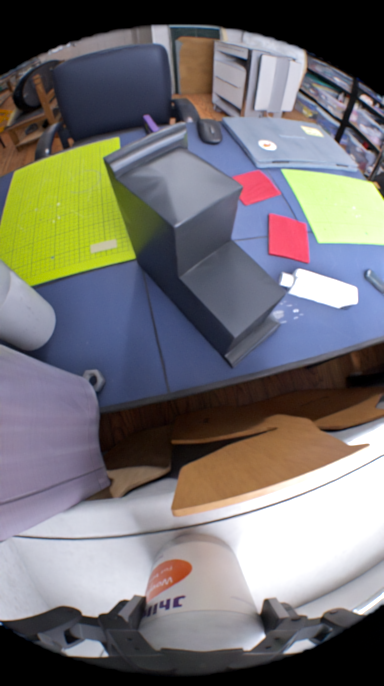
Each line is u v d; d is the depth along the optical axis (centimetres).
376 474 20.1
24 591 15.6
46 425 20.0
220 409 89.6
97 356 41.7
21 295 32.3
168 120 86.4
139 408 111.4
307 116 162.9
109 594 18.1
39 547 19.4
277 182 49.6
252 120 53.5
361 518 19.1
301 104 158.7
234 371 40.6
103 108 73.4
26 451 16.9
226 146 52.9
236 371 40.6
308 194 48.5
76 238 46.8
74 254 45.9
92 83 59.3
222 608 9.0
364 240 45.7
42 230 47.8
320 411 55.4
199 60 129.1
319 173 50.4
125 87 65.1
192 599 10.0
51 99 135.4
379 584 12.1
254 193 48.2
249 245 45.6
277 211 47.5
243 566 18.8
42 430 19.3
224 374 40.5
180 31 79.9
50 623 5.1
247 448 28.1
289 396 97.2
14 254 46.8
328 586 17.1
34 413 18.4
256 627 7.6
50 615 5.9
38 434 18.7
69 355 41.9
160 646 6.5
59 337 42.6
